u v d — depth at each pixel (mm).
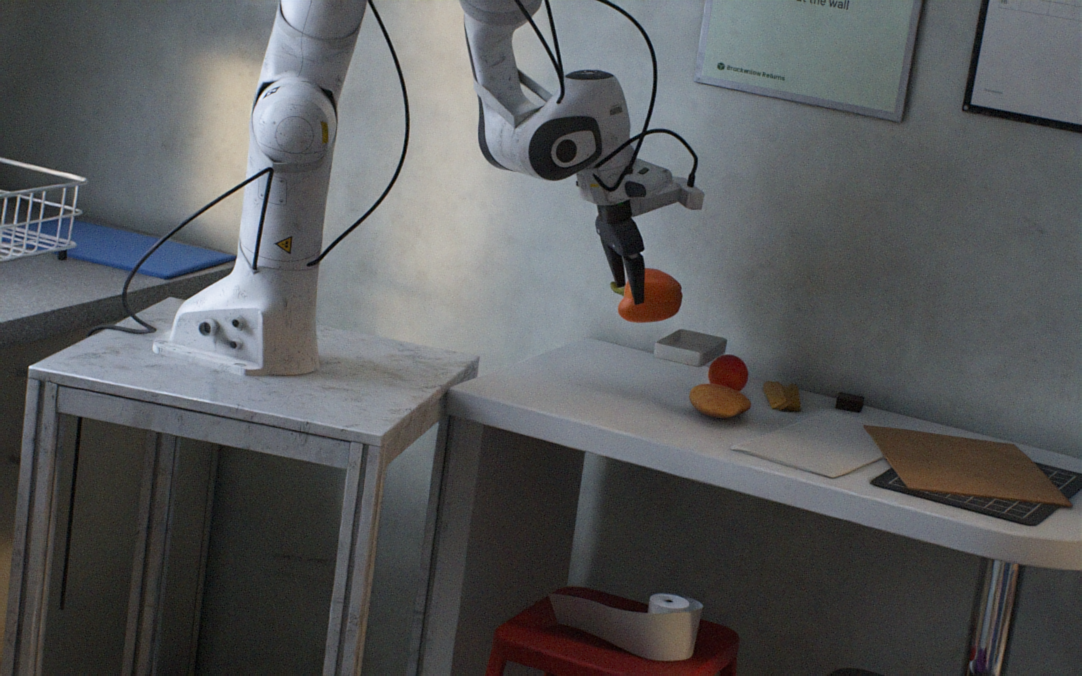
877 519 3203
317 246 3385
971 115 3536
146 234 4148
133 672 3820
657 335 3799
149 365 3341
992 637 3367
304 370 3402
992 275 3560
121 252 3974
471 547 3541
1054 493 3314
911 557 3681
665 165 3749
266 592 4182
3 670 3359
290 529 4142
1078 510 3274
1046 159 3501
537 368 3604
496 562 3631
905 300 3621
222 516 4196
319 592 4137
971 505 3218
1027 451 3527
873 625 3724
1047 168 3502
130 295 3763
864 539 3708
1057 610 3599
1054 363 3542
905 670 3713
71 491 3558
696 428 3407
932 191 3578
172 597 4144
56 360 3304
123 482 3935
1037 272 3532
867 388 3668
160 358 3381
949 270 3586
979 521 3164
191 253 4034
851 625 3739
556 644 3311
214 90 4068
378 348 3589
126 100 4144
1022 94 3493
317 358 3436
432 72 3892
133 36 4118
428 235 3942
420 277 3960
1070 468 3470
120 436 3898
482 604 3619
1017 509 3229
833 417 3545
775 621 3791
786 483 3249
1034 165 3510
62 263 3874
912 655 3705
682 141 3538
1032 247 3529
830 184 3642
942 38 3537
